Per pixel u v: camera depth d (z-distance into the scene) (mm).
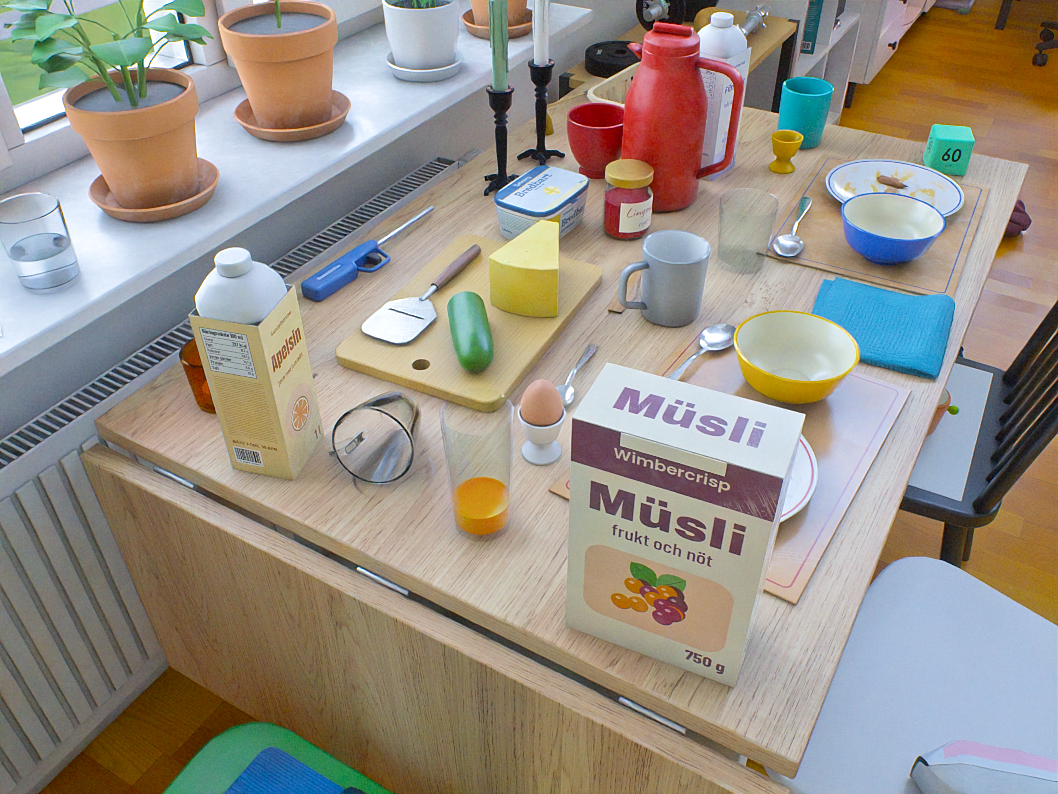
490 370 1060
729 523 649
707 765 735
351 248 1306
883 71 3863
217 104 1428
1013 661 1112
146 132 1065
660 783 768
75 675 1330
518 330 1121
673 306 1128
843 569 852
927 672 1101
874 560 860
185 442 991
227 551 958
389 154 1735
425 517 905
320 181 1260
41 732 1302
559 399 925
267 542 919
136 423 1016
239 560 955
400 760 1030
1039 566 1803
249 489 936
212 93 1442
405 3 1490
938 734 1038
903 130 3400
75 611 1287
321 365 1095
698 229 1343
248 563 947
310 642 978
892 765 1010
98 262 1065
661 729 759
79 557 1259
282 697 1111
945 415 1463
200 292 834
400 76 1496
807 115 1507
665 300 1125
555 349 1118
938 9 4503
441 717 914
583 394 1051
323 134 1329
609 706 776
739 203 1404
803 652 782
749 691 753
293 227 1569
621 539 707
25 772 1299
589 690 788
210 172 1208
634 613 753
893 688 1084
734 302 1195
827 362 1052
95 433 1221
